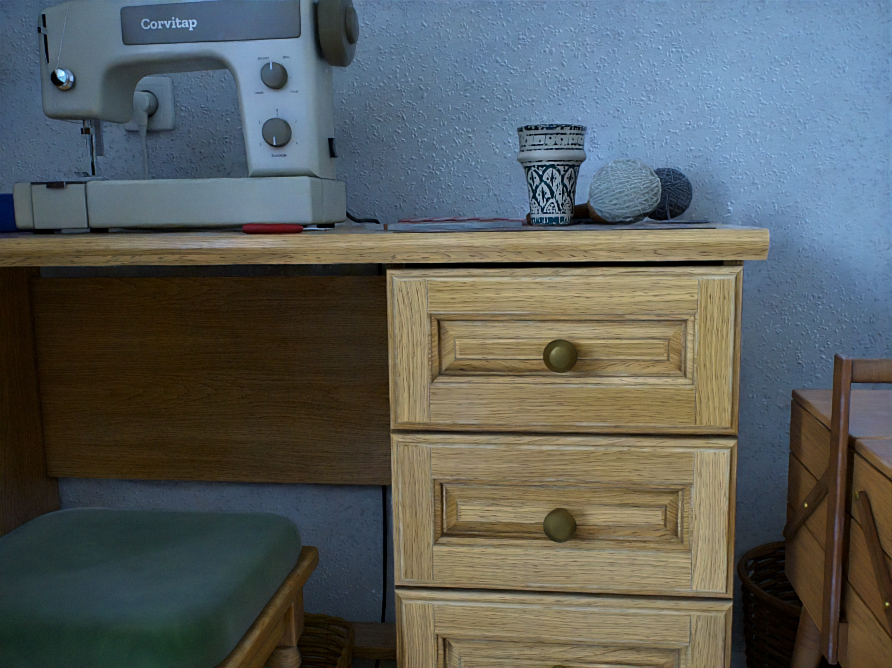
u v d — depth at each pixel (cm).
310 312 131.4
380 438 132.9
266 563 82.1
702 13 122.5
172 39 102.5
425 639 87.6
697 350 80.0
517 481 84.3
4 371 130.0
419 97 129.1
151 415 137.1
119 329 135.6
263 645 85.6
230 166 134.2
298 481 135.6
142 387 136.6
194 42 102.3
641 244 78.4
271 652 88.0
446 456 84.5
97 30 103.6
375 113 130.3
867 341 126.2
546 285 80.9
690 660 84.4
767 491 131.2
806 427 90.2
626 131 126.2
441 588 88.0
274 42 101.2
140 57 103.6
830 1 120.3
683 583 83.4
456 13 126.7
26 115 137.1
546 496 84.6
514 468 83.9
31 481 136.7
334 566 141.8
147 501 144.3
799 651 96.1
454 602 86.7
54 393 138.6
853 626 75.6
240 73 102.2
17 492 133.2
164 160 135.4
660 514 82.8
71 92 105.1
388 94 129.6
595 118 126.4
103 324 135.8
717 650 84.0
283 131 101.1
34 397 137.4
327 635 124.4
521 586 86.0
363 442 133.3
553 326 82.3
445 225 90.5
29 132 137.5
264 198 100.0
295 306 131.5
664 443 82.2
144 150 132.4
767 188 124.9
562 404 82.4
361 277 129.6
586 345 81.4
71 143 136.9
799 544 92.8
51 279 135.8
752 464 130.9
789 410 129.0
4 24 135.4
